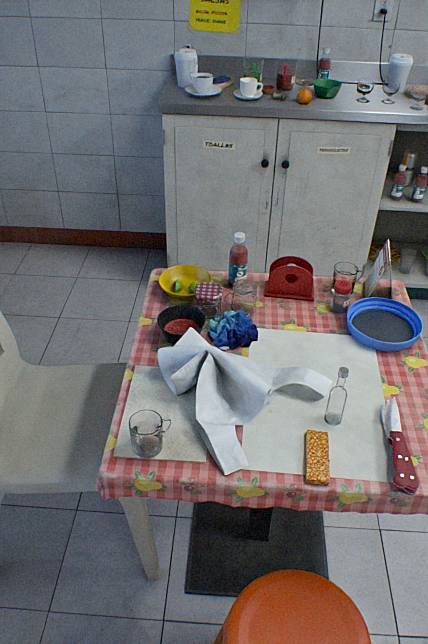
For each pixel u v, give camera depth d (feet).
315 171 7.553
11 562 5.499
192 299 4.811
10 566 5.467
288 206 7.903
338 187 7.677
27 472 4.635
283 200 7.859
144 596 5.273
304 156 7.430
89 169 9.181
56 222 9.847
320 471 3.407
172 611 5.171
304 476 3.433
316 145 7.326
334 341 4.420
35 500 6.049
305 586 3.898
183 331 4.390
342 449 3.598
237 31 7.738
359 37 7.696
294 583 3.913
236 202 7.914
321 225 8.059
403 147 8.611
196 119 7.216
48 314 8.552
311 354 4.296
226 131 7.283
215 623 5.098
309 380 3.902
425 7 7.408
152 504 6.047
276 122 7.178
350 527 5.878
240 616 3.727
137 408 3.821
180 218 8.128
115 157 9.026
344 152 7.360
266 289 4.901
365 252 8.304
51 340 8.088
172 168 7.659
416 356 4.303
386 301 4.707
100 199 9.513
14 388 5.320
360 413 3.840
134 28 7.799
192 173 7.679
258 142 7.350
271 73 8.020
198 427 3.662
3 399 5.140
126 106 8.497
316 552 5.624
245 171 7.614
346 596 3.844
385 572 5.498
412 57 7.812
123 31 7.832
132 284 9.203
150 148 8.894
